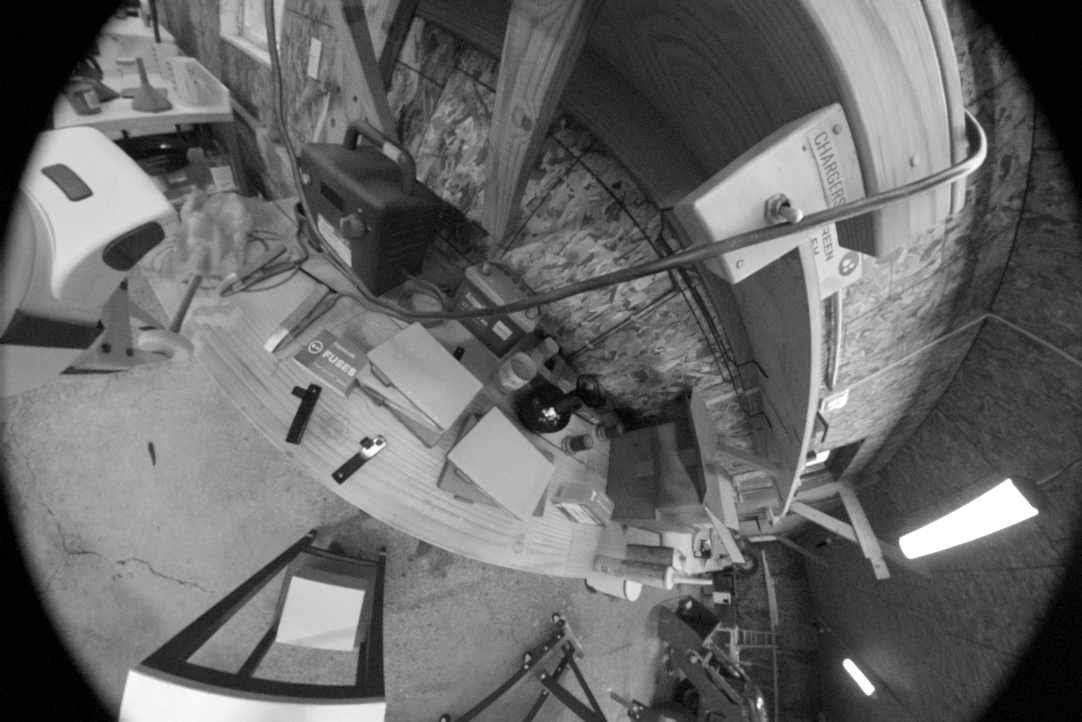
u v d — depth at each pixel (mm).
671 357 560
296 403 182
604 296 503
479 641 588
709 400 613
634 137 223
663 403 702
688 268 382
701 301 411
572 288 113
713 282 363
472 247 502
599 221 380
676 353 545
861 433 400
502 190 279
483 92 222
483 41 130
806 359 172
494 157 221
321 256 266
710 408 644
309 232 225
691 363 549
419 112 253
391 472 246
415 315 164
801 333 163
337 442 208
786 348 222
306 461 166
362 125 141
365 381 216
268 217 180
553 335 642
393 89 204
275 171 318
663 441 511
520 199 310
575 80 174
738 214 67
